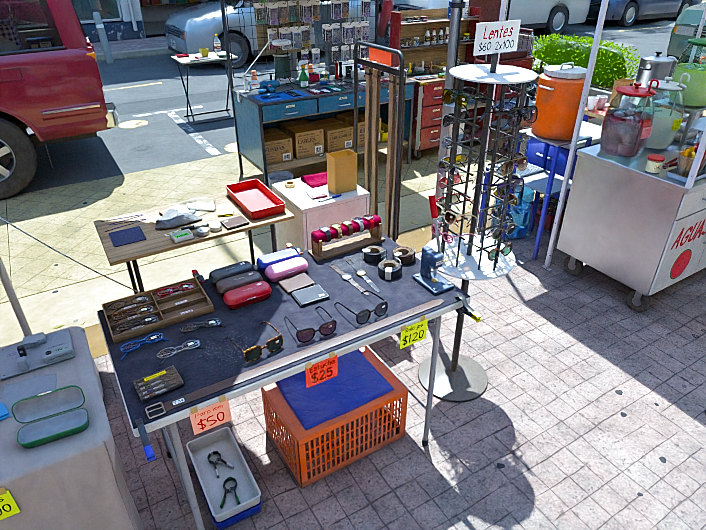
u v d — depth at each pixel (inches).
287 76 177.55
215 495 76.72
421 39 200.53
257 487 75.81
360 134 187.27
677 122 111.93
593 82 224.24
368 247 80.82
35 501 50.00
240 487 77.88
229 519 73.59
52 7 158.35
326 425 76.68
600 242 118.34
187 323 65.36
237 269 74.63
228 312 68.94
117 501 55.33
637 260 111.50
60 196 174.56
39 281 129.96
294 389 82.52
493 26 67.51
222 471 80.28
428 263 73.07
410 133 192.41
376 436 84.27
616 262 116.14
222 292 70.92
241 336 64.70
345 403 79.95
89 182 184.82
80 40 164.48
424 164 198.32
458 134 80.70
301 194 108.70
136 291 96.69
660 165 102.83
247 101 165.14
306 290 72.41
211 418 56.92
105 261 138.16
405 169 193.94
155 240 90.77
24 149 168.41
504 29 68.69
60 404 52.81
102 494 53.71
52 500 50.92
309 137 177.48
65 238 149.21
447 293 72.52
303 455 76.45
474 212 81.87
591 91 217.76
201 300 70.38
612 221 114.19
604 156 112.69
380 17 411.34
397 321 67.09
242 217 97.20
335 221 108.33
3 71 155.79
